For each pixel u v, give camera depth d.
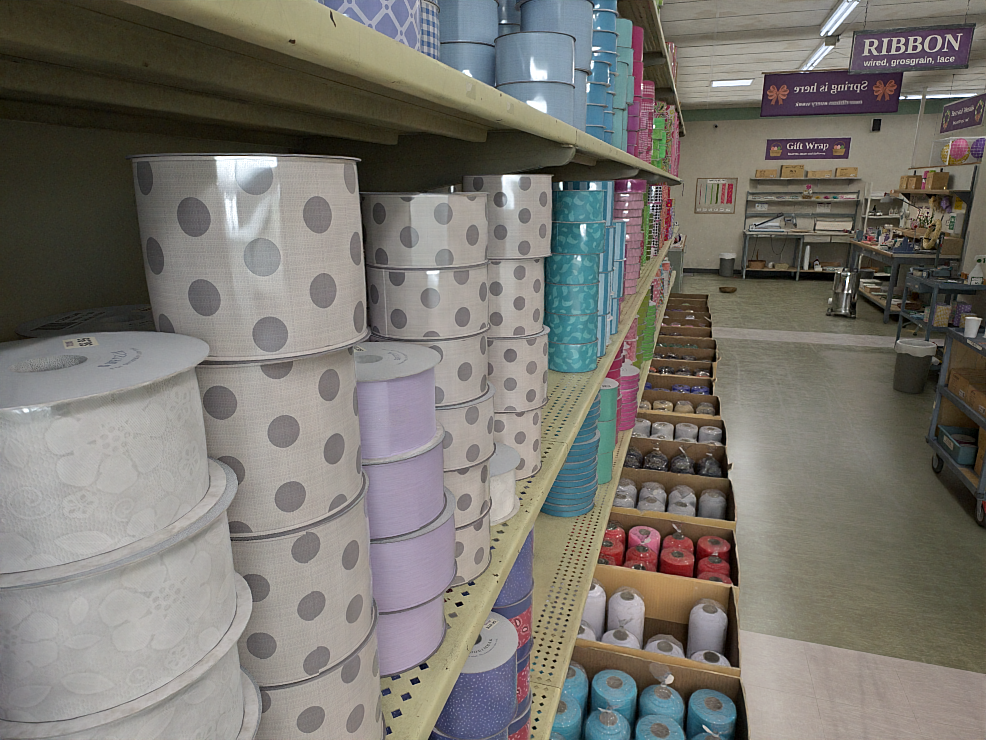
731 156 12.575
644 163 2.058
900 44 3.490
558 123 0.791
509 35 0.924
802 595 2.791
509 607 0.909
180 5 0.218
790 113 6.762
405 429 0.499
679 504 2.098
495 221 0.803
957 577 2.914
